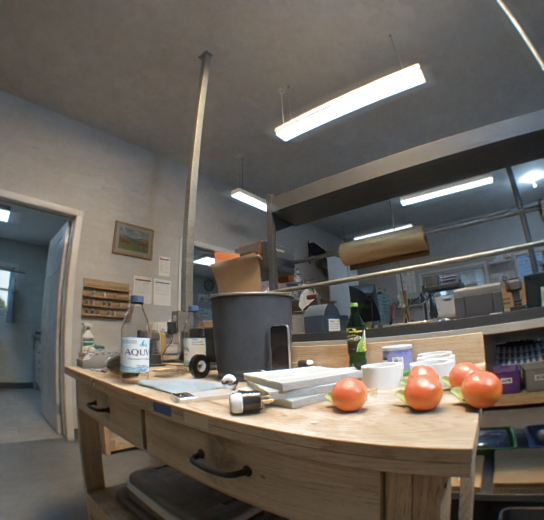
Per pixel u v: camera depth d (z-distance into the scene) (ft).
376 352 3.218
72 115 8.033
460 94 8.237
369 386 2.117
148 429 2.117
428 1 5.256
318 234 20.302
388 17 5.818
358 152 11.788
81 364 3.453
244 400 1.585
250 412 1.612
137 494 2.895
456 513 3.327
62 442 6.232
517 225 17.153
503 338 3.136
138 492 2.882
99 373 3.073
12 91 6.363
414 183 4.659
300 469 1.283
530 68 6.681
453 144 3.798
